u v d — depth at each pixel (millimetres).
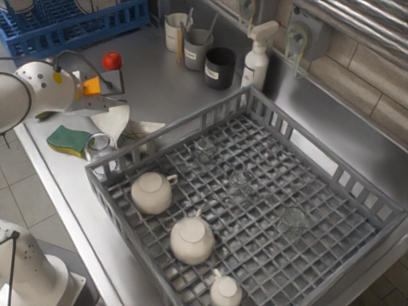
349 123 889
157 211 823
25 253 612
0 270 609
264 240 810
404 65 412
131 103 1079
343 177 927
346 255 793
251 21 946
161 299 722
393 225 729
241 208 844
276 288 743
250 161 952
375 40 432
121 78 676
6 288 749
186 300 722
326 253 794
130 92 1109
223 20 1130
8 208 1845
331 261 783
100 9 1334
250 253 774
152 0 1322
